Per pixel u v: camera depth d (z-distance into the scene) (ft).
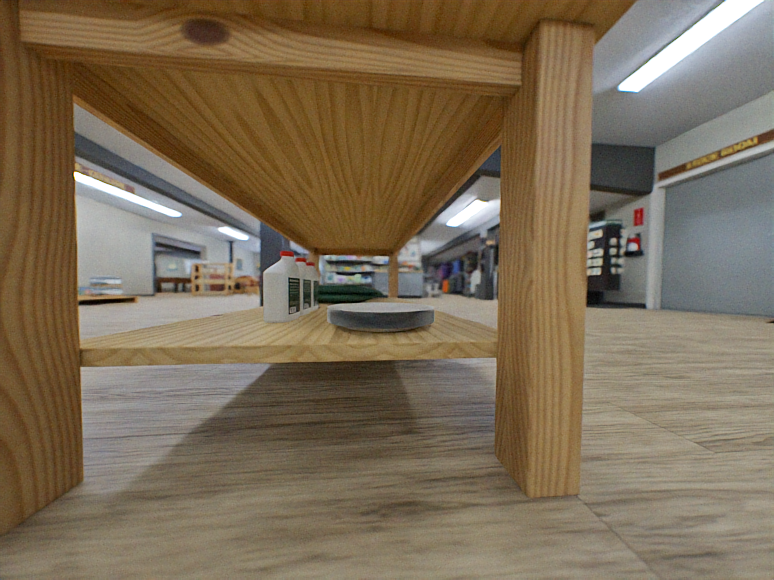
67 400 0.872
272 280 1.575
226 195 1.994
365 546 0.694
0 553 0.672
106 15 0.763
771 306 6.439
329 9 0.786
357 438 1.192
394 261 5.662
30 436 0.776
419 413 1.432
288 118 1.293
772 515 0.795
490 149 1.310
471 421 1.348
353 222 3.348
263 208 2.721
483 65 0.879
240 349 0.971
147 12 0.774
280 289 1.582
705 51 5.280
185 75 1.033
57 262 0.841
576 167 0.832
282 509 0.809
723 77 5.925
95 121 7.606
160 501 0.837
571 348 0.849
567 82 0.820
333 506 0.821
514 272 0.937
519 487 0.902
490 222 14.129
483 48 0.877
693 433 1.245
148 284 18.230
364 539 0.714
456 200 12.075
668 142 8.470
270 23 0.808
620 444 1.155
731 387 1.832
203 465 1.007
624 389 1.787
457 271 25.965
